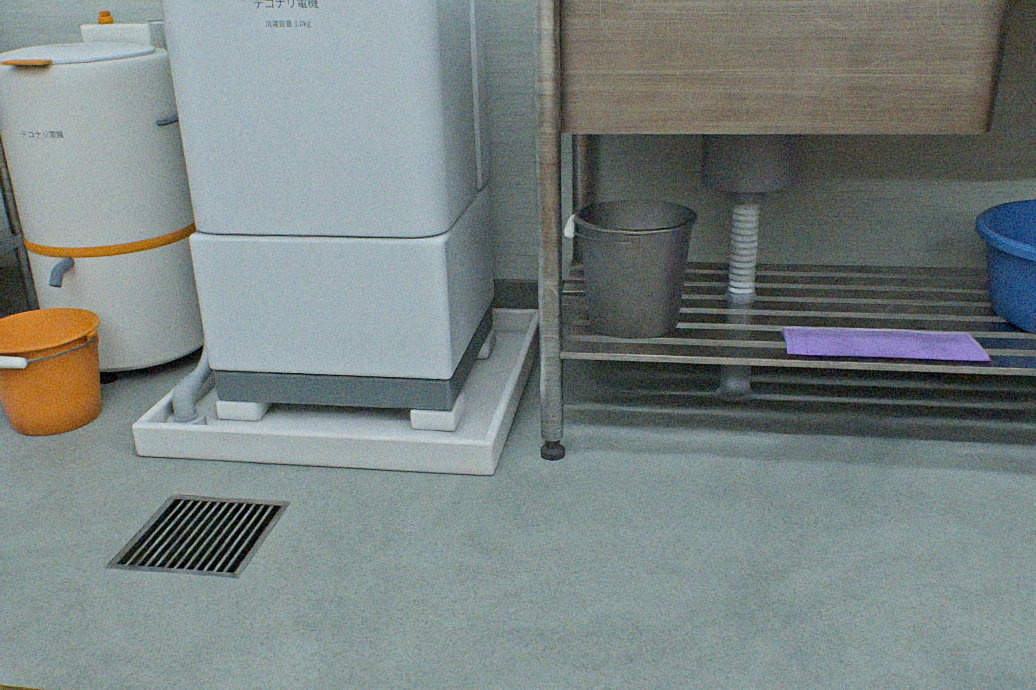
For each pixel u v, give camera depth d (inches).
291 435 63.25
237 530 57.38
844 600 49.68
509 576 52.33
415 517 57.98
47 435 69.15
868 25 51.74
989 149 73.78
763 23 52.50
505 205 81.32
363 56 57.88
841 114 53.66
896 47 51.94
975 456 62.89
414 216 61.24
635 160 78.23
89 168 70.11
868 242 77.84
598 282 62.10
